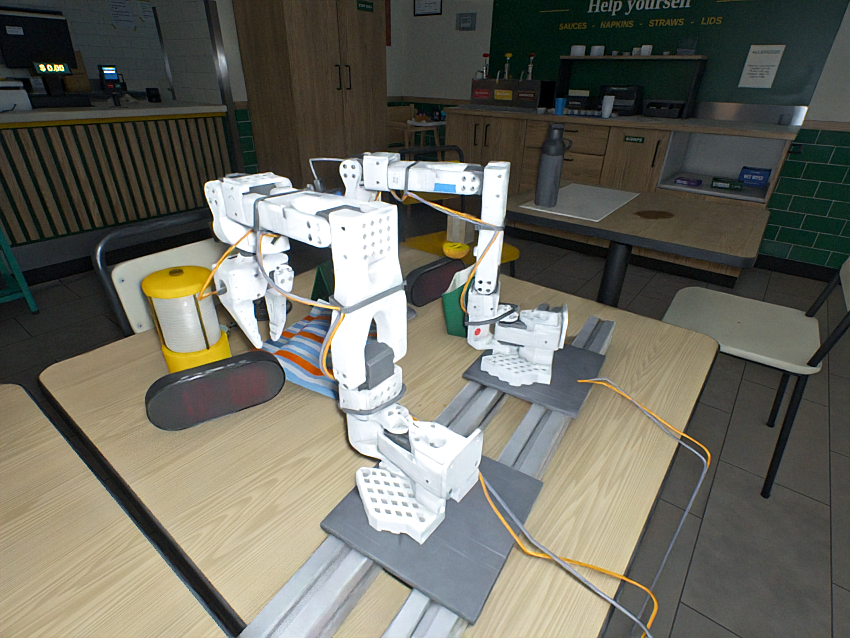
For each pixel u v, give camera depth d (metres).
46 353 2.010
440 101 4.100
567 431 0.551
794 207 2.849
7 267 2.467
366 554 0.358
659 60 2.984
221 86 3.031
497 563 0.352
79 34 4.456
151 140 2.815
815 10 2.471
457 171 0.482
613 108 3.104
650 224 1.334
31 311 2.302
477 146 3.392
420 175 0.490
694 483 1.436
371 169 0.498
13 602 0.364
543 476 0.489
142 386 0.613
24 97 2.423
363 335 0.347
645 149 2.713
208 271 0.605
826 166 2.687
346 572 0.350
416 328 0.766
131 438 0.527
